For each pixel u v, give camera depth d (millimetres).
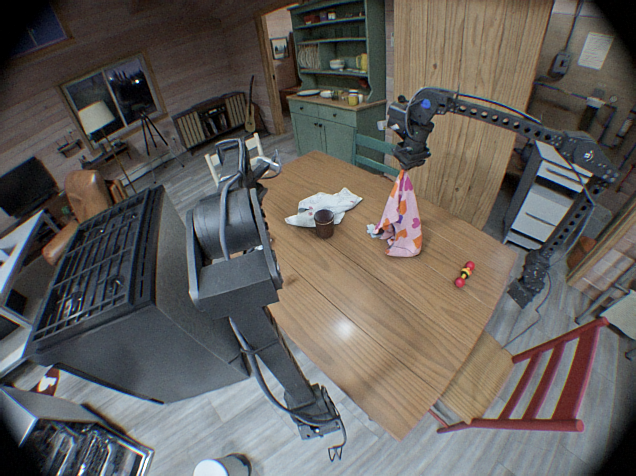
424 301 721
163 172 3452
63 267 711
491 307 659
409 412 494
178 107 3392
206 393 1179
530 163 1370
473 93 1210
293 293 798
